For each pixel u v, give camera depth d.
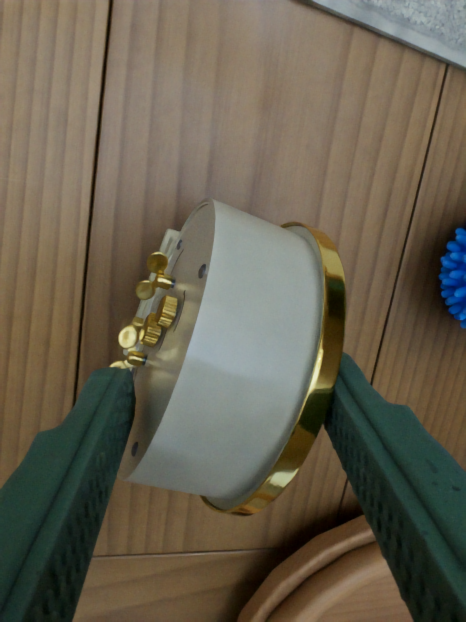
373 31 0.189
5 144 0.168
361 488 0.090
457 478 0.075
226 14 0.175
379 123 0.201
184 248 0.154
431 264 0.226
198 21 0.173
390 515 0.075
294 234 0.137
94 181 0.185
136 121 0.177
